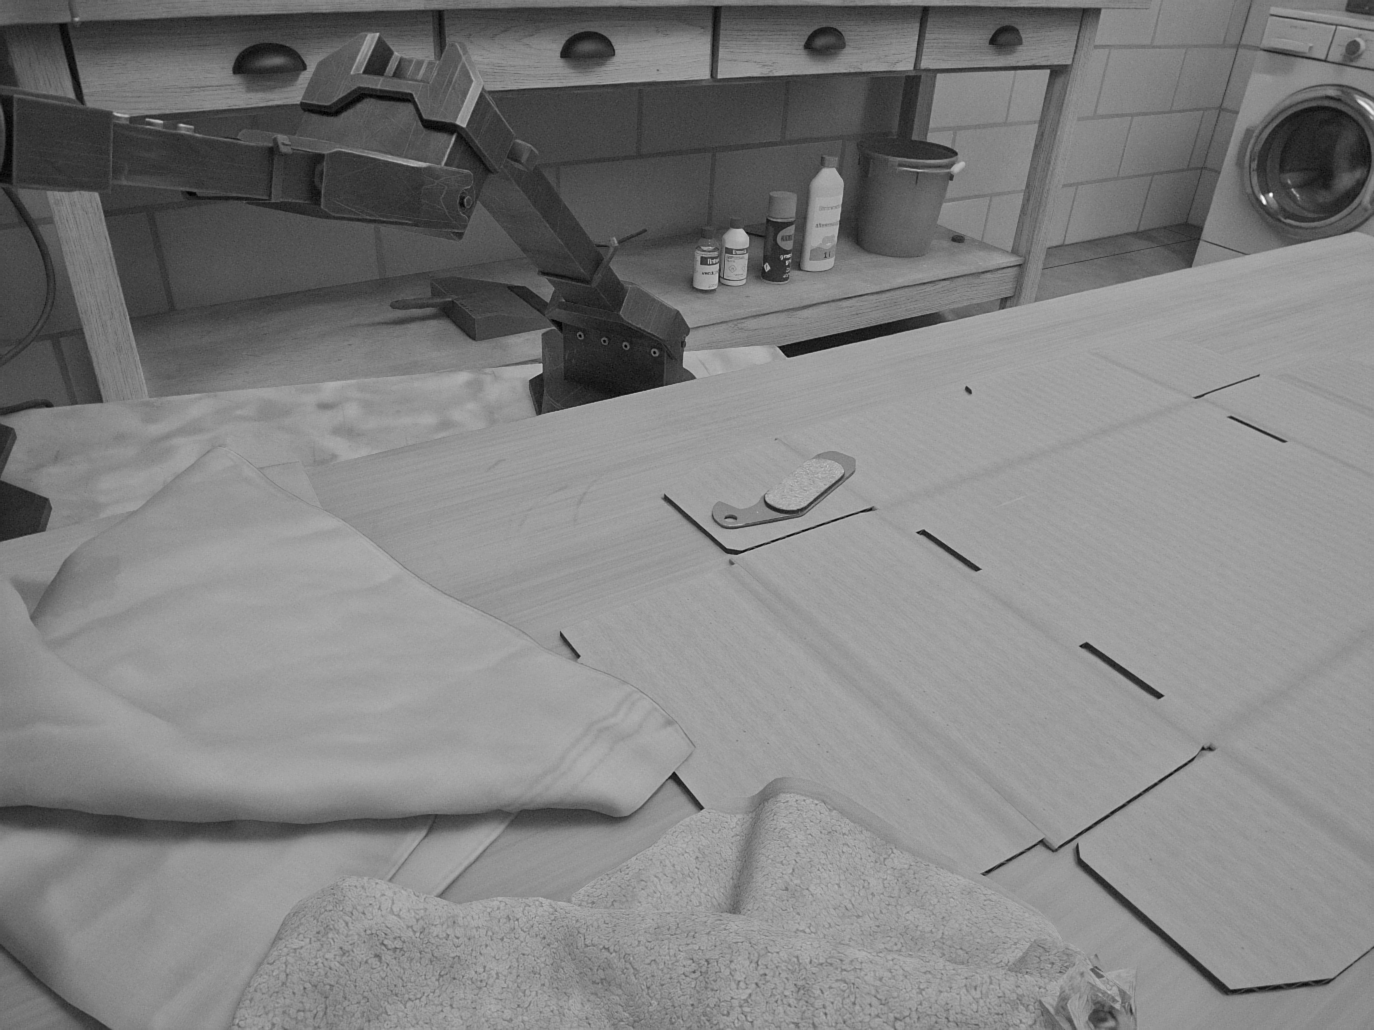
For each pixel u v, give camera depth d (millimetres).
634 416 475
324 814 249
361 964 204
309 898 218
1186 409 507
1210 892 253
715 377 517
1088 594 364
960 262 2479
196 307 1991
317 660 304
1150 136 3529
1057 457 455
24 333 1888
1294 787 286
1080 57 2287
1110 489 432
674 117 2448
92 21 1247
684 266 2342
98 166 310
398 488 409
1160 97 3456
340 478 414
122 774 240
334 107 459
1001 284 2556
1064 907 251
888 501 414
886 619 346
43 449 810
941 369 541
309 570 330
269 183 380
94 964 216
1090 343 586
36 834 247
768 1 1710
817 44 1852
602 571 367
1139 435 478
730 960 200
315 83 465
